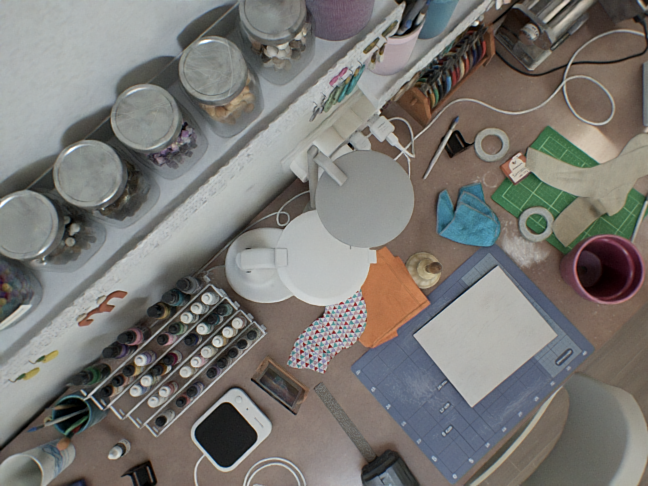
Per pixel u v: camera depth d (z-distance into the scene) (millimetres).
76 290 478
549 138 1212
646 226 1193
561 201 1196
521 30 1121
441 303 1174
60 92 393
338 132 1068
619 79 1228
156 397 1051
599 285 1150
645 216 1192
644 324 1901
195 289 971
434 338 1158
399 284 1175
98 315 929
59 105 404
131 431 1151
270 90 496
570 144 1210
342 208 761
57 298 477
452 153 1209
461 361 1153
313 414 1153
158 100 415
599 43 1237
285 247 962
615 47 1236
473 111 1222
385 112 1223
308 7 459
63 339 887
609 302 1051
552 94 1221
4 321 443
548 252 1188
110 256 481
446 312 1164
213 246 1176
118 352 933
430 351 1155
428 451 1141
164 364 1044
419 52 767
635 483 1063
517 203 1196
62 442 977
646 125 1212
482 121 1220
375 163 768
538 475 1219
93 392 1001
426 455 1140
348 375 1161
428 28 737
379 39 509
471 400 1144
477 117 1221
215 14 463
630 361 1887
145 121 412
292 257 962
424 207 1199
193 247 1049
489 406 1150
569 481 1137
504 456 1363
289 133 922
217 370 1105
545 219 1186
